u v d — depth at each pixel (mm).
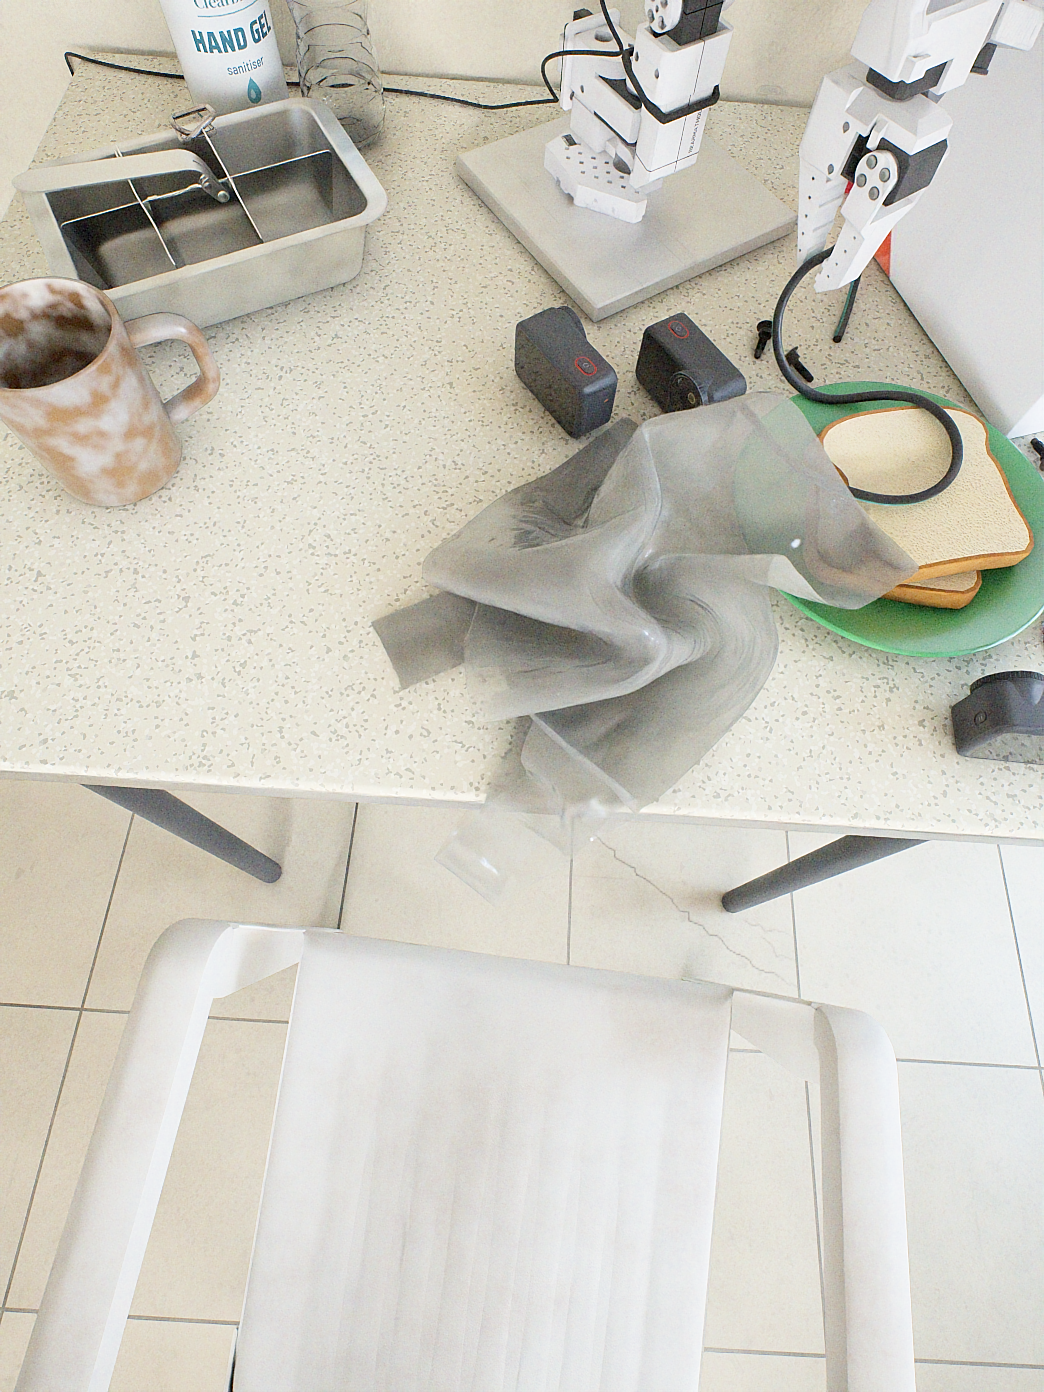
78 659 409
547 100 580
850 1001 1051
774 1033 724
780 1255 932
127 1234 413
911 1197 962
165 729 395
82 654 410
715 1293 915
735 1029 877
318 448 471
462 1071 627
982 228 465
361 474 464
